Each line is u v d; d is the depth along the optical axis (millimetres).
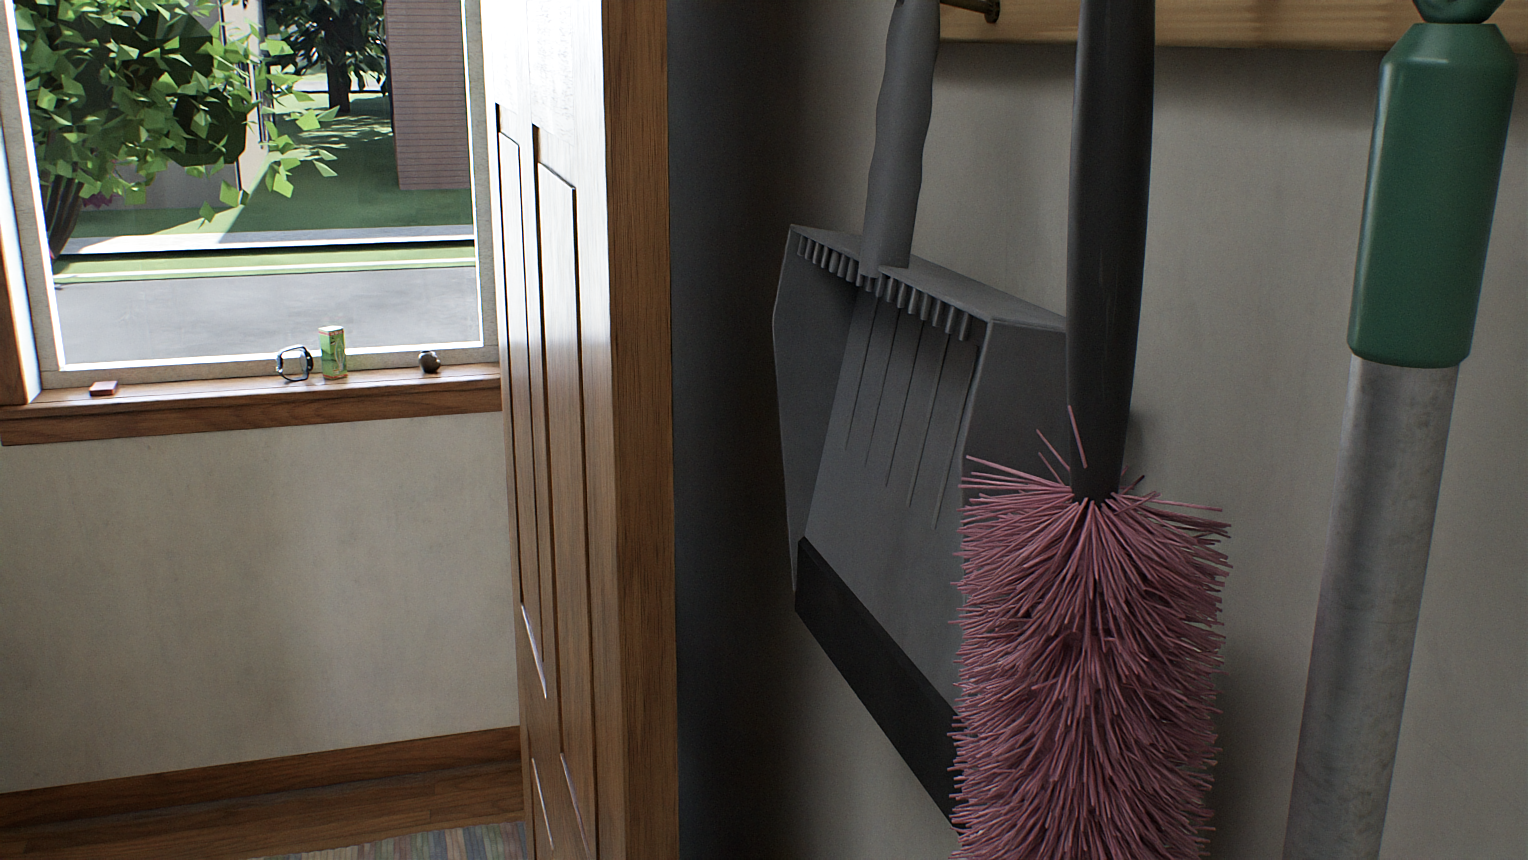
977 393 465
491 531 2956
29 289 2651
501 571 2989
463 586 2974
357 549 2881
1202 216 455
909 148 550
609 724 845
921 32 538
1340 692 316
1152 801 419
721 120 1089
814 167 863
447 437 2868
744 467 1101
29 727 2786
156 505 2734
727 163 1081
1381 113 285
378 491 2858
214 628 2840
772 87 941
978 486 415
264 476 2780
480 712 3072
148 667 2823
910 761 585
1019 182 585
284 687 2921
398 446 2843
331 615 2906
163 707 2856
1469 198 277
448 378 2815
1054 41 509
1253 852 454
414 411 2819
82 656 2776
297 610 2881
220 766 2919
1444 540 359
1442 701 364
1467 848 358
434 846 2770
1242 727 455
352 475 2832
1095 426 395
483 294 2913
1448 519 357
